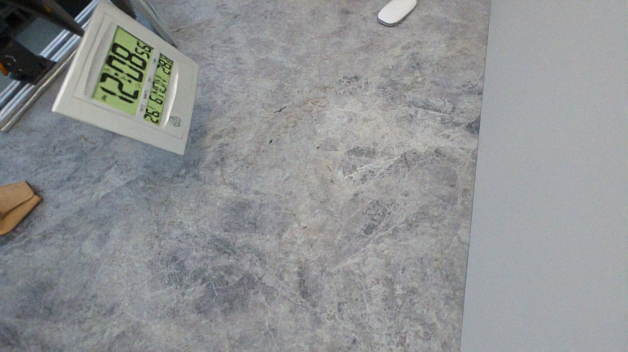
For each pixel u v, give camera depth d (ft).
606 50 0.726
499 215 1.005
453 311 1.070
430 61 1.624
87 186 1.390
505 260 0.896
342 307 1.097
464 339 1.003
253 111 1.536
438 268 1.139
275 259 1.189
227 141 1.460
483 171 1.231
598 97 0.708
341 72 1.624
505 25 1.457
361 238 1.208
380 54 1.669
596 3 0.814
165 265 1.203
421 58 1.638
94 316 1.131
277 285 1.144
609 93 0.678
